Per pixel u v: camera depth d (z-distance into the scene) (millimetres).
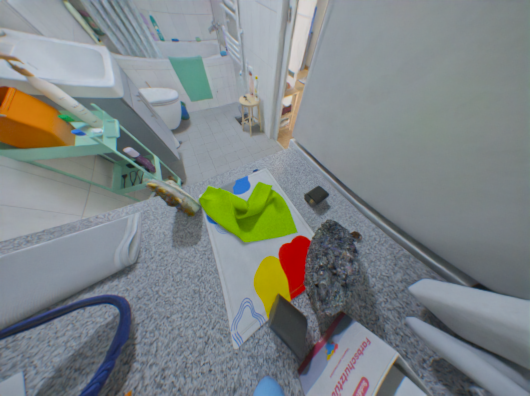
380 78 253
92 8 1667
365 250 302
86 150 715
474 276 274
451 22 203
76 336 253
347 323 225
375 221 355
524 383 200
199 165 1677
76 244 318
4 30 999
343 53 288
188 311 251
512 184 209
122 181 1026
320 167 452
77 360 241
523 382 200
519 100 190
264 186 394
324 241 261
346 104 306
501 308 190
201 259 293
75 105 776
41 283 277
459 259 274
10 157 679
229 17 1809
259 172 430
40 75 920
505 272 250
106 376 208
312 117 397
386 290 268
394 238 337
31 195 701
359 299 259
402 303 261
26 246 328
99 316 260
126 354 236
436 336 184
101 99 861
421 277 282
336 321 239
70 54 1056
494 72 193
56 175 800
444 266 301
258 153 1792
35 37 1013
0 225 616
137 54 1910
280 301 227
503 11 186
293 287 262
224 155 1777
